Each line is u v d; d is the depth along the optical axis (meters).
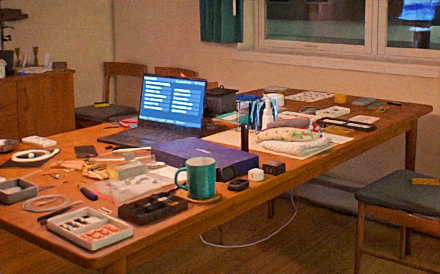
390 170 3.140
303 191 3.428
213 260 2.744
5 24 3.760
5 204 1.479
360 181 3.261
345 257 2.773
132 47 4.351
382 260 2.742
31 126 3.478
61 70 3.655
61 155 1.922
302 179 1.936
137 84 4.358
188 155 1.772
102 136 2.175
